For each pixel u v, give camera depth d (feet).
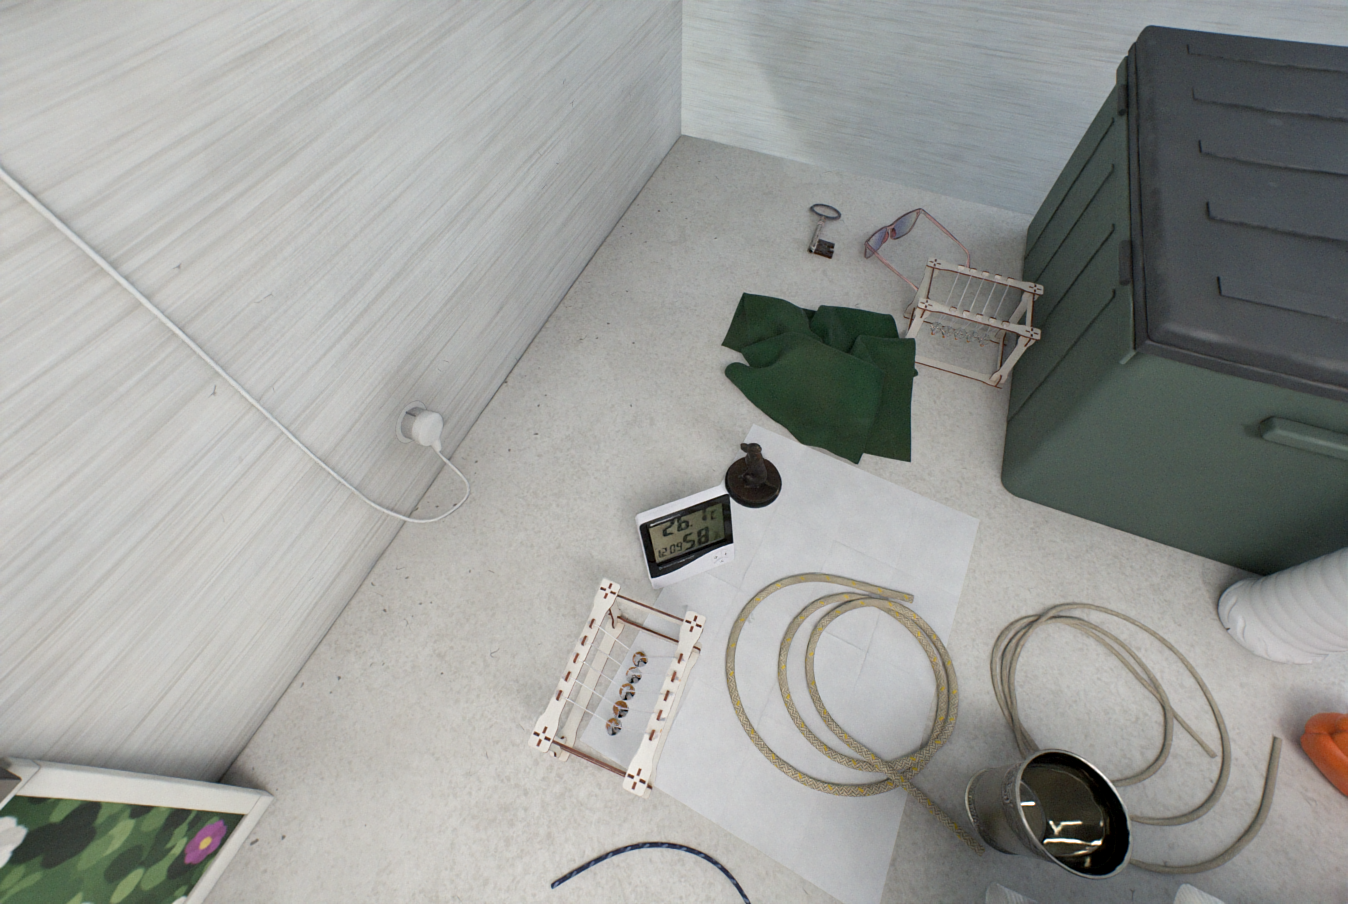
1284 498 1.862
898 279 3.048
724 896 1.658
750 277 3.045
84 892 1.400
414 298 1.951
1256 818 1.773
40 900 1.332
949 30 5.455
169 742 1.604
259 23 1.244
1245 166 1.929
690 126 7.192
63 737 1.346
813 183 3.496
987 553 2.228
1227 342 1.525
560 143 2.487
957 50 5.552
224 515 1.532
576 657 1.676
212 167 1.243
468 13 1.772
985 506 2.337
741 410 2.584
